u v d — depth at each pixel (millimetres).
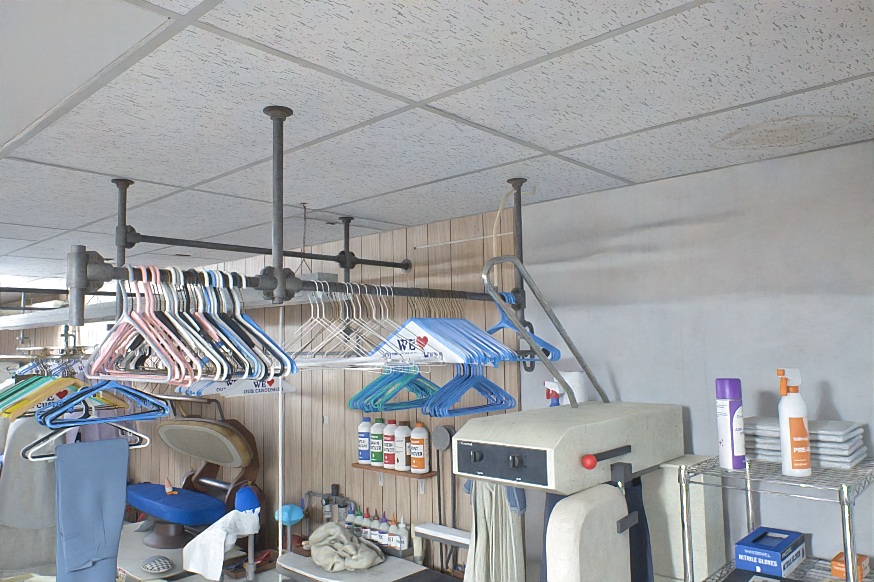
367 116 1732
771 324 2186
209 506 3496
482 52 1359
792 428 1646
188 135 1861
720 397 1756
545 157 2151
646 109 1717
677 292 2408
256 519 3131
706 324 2331
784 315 2160
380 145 1983
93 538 2366
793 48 1371
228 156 2073
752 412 2212
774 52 1389
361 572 2846
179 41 1293
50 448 3973
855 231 2035
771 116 1784
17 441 4069
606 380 2584
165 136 1867
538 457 1669
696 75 1503
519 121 1794
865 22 1264
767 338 2192
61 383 2537
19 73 1429
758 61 1433
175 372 1216
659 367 2440
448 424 3134
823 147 2087
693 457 2195
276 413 4111
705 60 1423
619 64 1437
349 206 2858
